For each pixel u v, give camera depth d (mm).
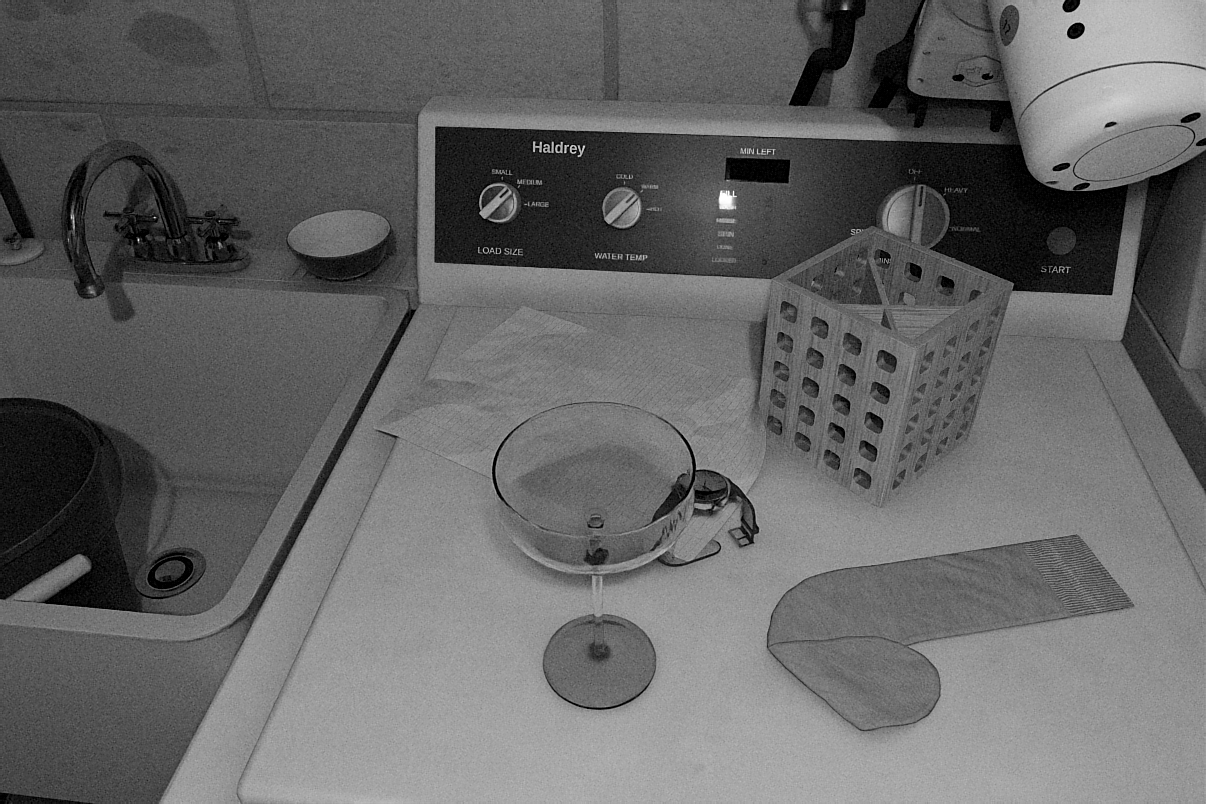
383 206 1153
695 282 917
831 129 876
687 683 567
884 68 768
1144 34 453
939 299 703
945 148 865
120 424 1242
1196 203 836
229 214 1187
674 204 904
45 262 1156
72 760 881
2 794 1523
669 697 560
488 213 898
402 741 539
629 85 1022
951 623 596
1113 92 454
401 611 615
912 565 635
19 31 1074
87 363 1191
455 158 921
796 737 537
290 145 1119
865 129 873
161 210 1097
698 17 971
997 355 831
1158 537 655
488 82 1042
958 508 681
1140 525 664
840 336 641
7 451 1051
